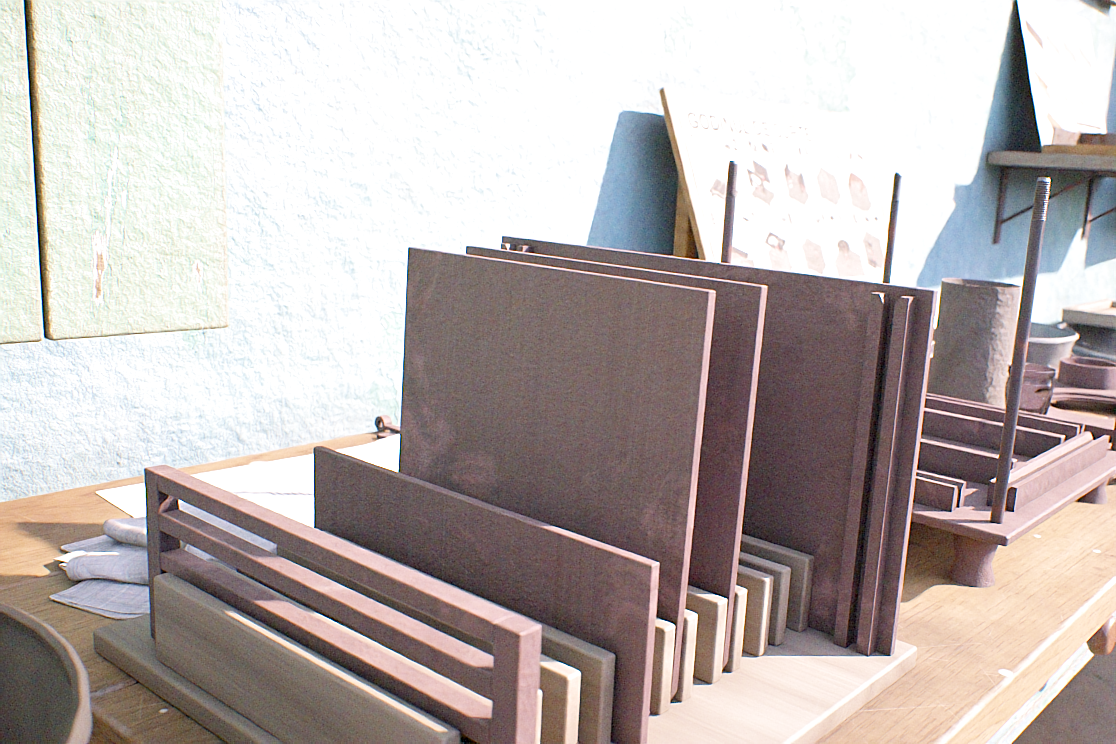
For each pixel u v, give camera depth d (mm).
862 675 497
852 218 1388
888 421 494
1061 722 1446
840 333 512
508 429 502
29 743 309
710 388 475
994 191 1993
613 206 1148
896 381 489
